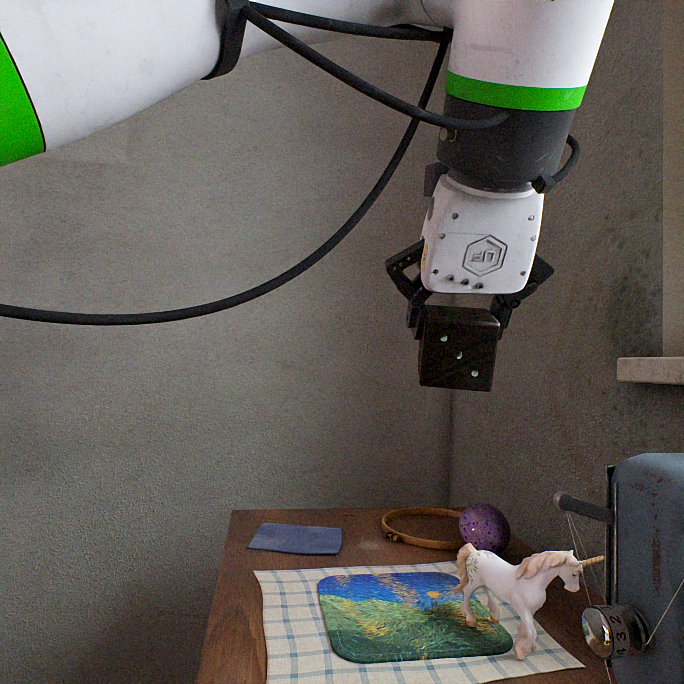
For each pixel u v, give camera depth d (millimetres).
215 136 1141
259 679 400
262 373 1136
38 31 225
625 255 637
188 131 1131
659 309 579
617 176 658
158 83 287
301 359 1152
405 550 696
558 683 408
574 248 744
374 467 1170
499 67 331
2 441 1042
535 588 435
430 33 376
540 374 822
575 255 741
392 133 1211
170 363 1104
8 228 1061
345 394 1166
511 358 920
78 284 1079
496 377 976
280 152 1164
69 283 1077
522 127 349
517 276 452
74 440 1065
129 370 1089
